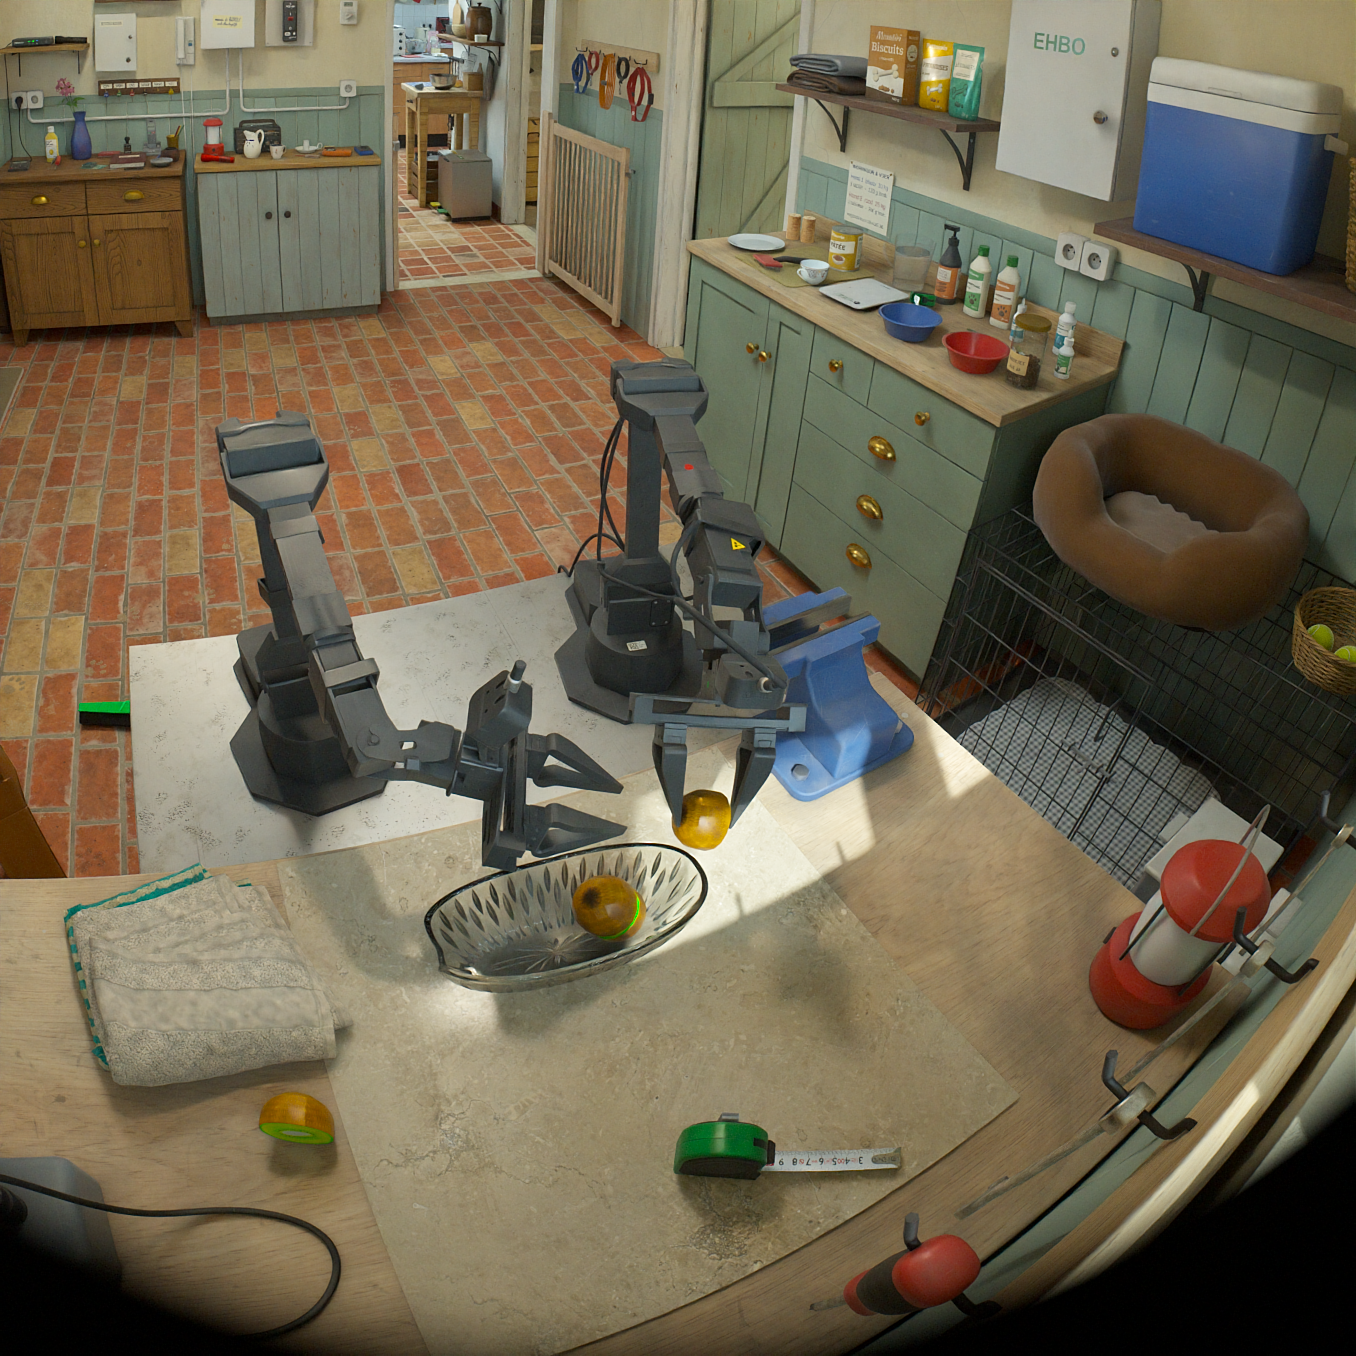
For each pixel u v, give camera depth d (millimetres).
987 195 2222
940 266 2240
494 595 1190
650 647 988
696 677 1020
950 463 1741
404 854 625
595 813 693
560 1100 391
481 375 3671
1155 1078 320
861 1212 278
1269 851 729
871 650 2020
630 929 524
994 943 503
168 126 3944
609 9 4388
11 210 3275
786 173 4120
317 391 3392
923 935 528
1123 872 1136
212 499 2543
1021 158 1931
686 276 4037
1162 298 1696
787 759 750
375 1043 426
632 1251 263
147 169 3521
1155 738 1514
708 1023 461
